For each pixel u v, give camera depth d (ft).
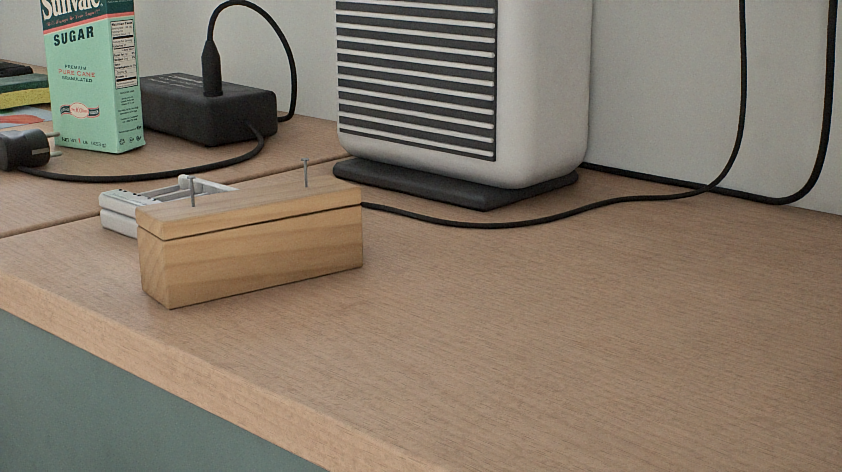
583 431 1.686
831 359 1.937
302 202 2.312
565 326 2.096
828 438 1.657
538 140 2.830
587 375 1.882
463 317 2.146
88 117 3.543
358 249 2.422
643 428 1.694
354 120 3.153
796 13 2.778
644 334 2.054
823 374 1.877
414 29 2.916
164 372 2.050
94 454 2.393
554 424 1.709
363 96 3.106
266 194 2.336
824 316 2.133
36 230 2.739
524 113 2.785
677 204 2.910
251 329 2.097
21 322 2.500
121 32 3.468
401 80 2.990
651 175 3.137
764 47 2.856
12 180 3.229
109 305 2.229
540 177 2.895
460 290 2.293
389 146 3.092
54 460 2.540
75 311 2.239
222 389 1.927
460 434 1.680
